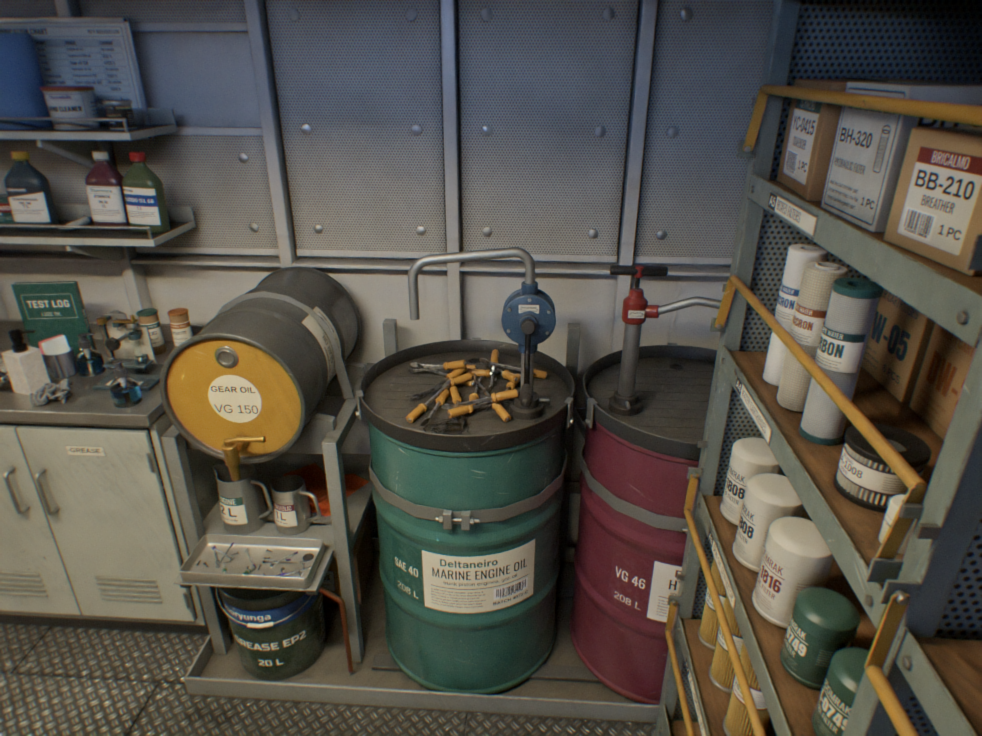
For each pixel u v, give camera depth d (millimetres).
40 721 1937
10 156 2085
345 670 2093
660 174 1976
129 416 1783
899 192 763
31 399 1823
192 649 2174
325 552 1909
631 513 1730
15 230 1960
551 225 2064
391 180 2037
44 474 1903
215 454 1755
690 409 1785
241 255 2207
